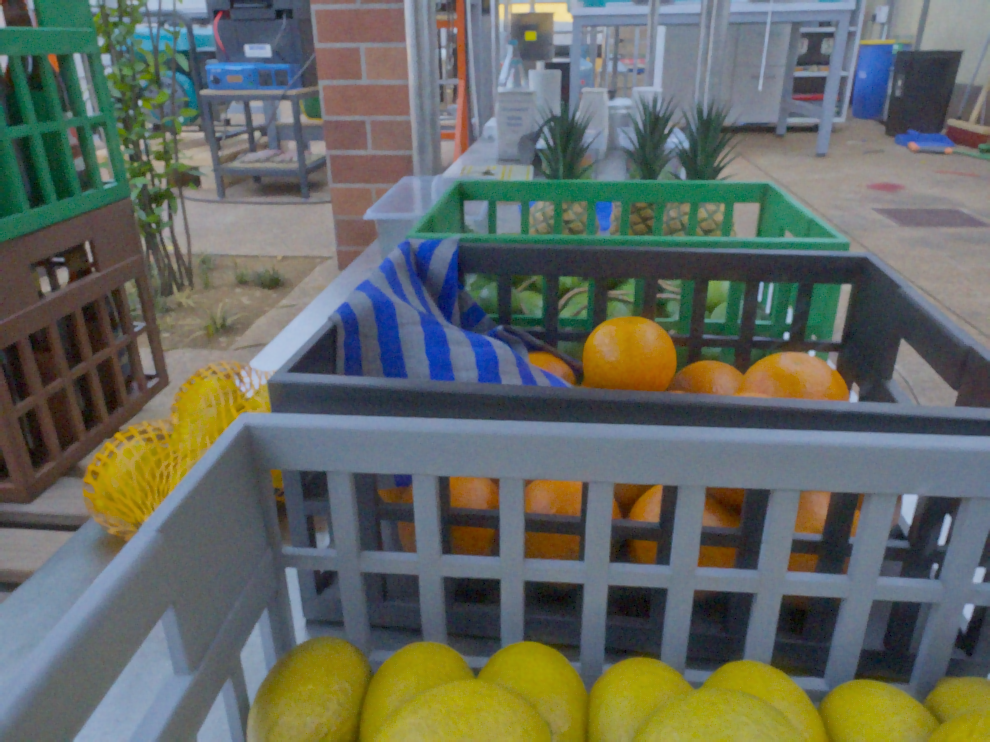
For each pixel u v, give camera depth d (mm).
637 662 353
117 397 960
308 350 441
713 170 1014
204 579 318
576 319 712
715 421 373
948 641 373
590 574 377
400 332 517
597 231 1067
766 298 921
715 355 731
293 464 364
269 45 2914
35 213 793
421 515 372
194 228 2559
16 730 206
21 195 773
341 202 1992
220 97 2867
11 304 767
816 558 421
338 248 2046
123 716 408
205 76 3276
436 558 382
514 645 365
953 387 447
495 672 348
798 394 480
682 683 344
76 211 858
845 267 618
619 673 347
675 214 1028
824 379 484
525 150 2129
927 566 392
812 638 421
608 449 344
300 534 445
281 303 1818
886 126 4608
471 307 675
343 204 1994
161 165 3204
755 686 333
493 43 2943
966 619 438
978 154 3837
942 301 1769
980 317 1667
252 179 3452
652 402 374
